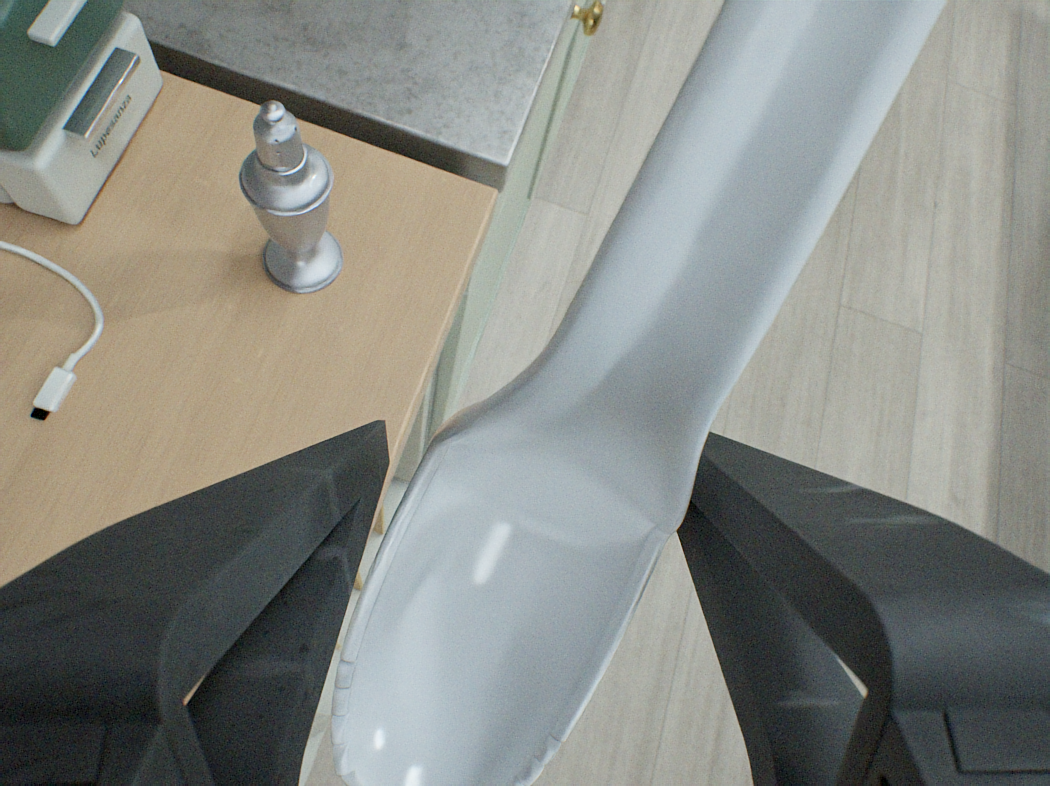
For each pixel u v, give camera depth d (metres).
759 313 0.086
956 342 1.642
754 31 0.073
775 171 0.081
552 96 1.107
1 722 0.070
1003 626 0.070
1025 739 0.067
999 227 1.781
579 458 0.123
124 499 0.410
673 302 0.092
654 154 0.080
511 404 0.103
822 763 0.098
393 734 0.151
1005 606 0.071
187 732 0.075
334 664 1.123
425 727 0.153
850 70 0.074
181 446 0.425
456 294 0.487
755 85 0.077
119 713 0.070
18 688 0.069
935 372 1.605
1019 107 1.940
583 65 1.766
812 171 0.078
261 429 0.436
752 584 0.116
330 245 0.476
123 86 0.437
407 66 0.547
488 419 0.108
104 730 0.069
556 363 0.095
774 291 0.085
